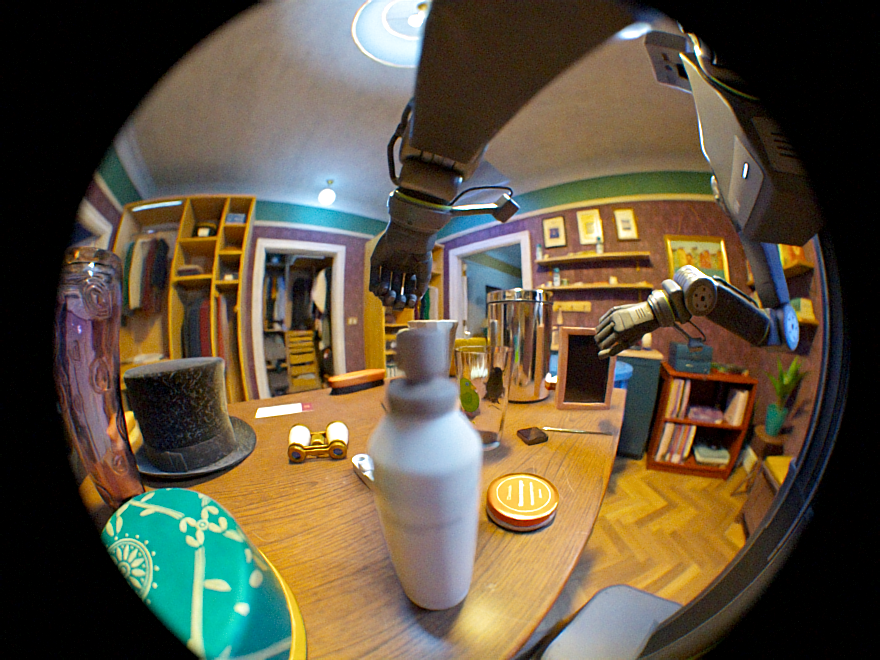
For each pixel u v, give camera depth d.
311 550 0.118
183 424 0.144
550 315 0.505
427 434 0.075
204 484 0.134
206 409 0.185
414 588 0.079
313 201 2.177
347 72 0.595
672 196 1.099
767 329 0.116
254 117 0.640
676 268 1.263
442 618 0.076
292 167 1.490
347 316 2.804
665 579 0.315
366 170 1.887
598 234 1.743
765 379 0.571
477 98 0.057
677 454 1.009
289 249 2.121
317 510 0.169
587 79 0.564
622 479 1.169
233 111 0.449
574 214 1.877
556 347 1.782
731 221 0.165
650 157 1.069
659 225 1.295
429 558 0.073
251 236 1.729
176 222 0.918
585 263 1.901
